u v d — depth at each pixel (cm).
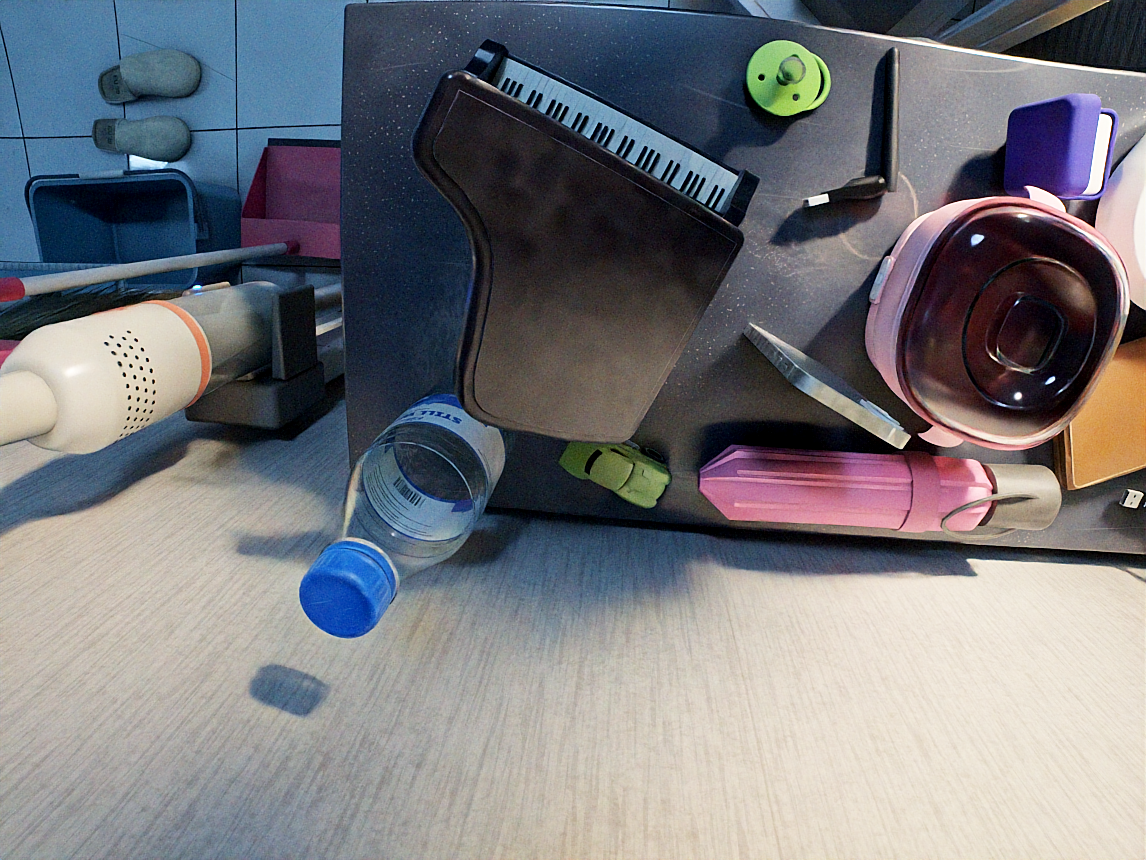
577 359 25.3
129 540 37.6
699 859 20.6
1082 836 21.0
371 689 28.0
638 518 42.6
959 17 101.0
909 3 81.1
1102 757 24.7
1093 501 39.3
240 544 38.8
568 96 27.2
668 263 24.6
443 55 33.6
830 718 27.7
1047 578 40.3
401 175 36.2
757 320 37.4
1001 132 32.1
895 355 29.7
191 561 36.2
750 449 37.6
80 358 32.1
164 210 125.8
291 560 37.7
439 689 28.5
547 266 22.6
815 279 36.3
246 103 117.3
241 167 122.0
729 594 37.8
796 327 37.4
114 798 20.3
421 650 31.1
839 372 38.0
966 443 38.8
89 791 20.4
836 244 35.5
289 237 117.1
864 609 36.5
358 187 36.6
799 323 37.3
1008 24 49.2
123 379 34.4
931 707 28.2
